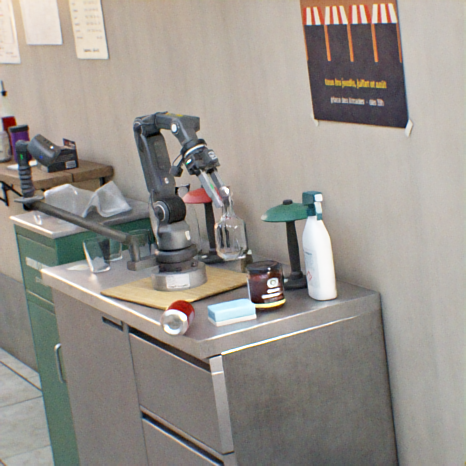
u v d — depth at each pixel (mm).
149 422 3472
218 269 3629
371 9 2994
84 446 4023
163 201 3445
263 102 3556
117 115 4519
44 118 5217
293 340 3122
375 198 3154
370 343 3228
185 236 3464
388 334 3232
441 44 2791
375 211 3166
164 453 3414
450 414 3061
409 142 2976
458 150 2817
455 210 2873
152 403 3416
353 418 3232
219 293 3409
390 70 2977
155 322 3218
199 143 3251
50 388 4485
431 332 3059
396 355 3219
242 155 3735
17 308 6085
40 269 4304
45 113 5193
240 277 3507
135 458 3626
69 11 4720
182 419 3251
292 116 3430
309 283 3242
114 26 4376
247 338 3062
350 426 3231
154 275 3473
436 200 2929
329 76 3219
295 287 3351
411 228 3042
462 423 3024
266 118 3560
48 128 5199
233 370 3055
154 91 4194
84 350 3825
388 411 3280
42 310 4377
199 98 3908
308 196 3182
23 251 4433
